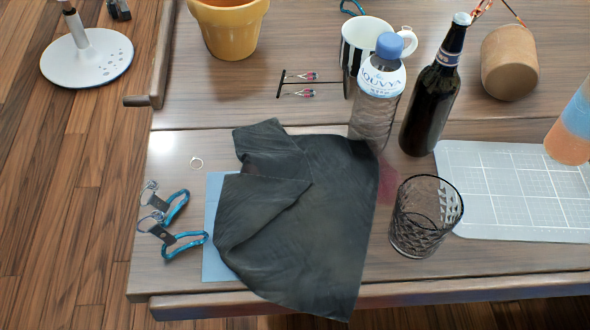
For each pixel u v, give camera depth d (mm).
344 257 623
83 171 1595
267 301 587
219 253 607
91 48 1874
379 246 636
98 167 1607
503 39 788
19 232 1447
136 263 609
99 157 1633
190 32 899
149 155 716
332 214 663
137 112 1768
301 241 635
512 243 646
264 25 920
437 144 747
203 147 729
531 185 704
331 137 742
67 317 1294
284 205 657
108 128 1715
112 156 1638
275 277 598
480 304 1359
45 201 1517
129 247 1429
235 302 583
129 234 1456
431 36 918
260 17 780
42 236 1441
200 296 586
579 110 665
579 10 989
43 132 1693
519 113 798
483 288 607
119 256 1410
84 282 1357
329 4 971
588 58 893
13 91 1812
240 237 615
